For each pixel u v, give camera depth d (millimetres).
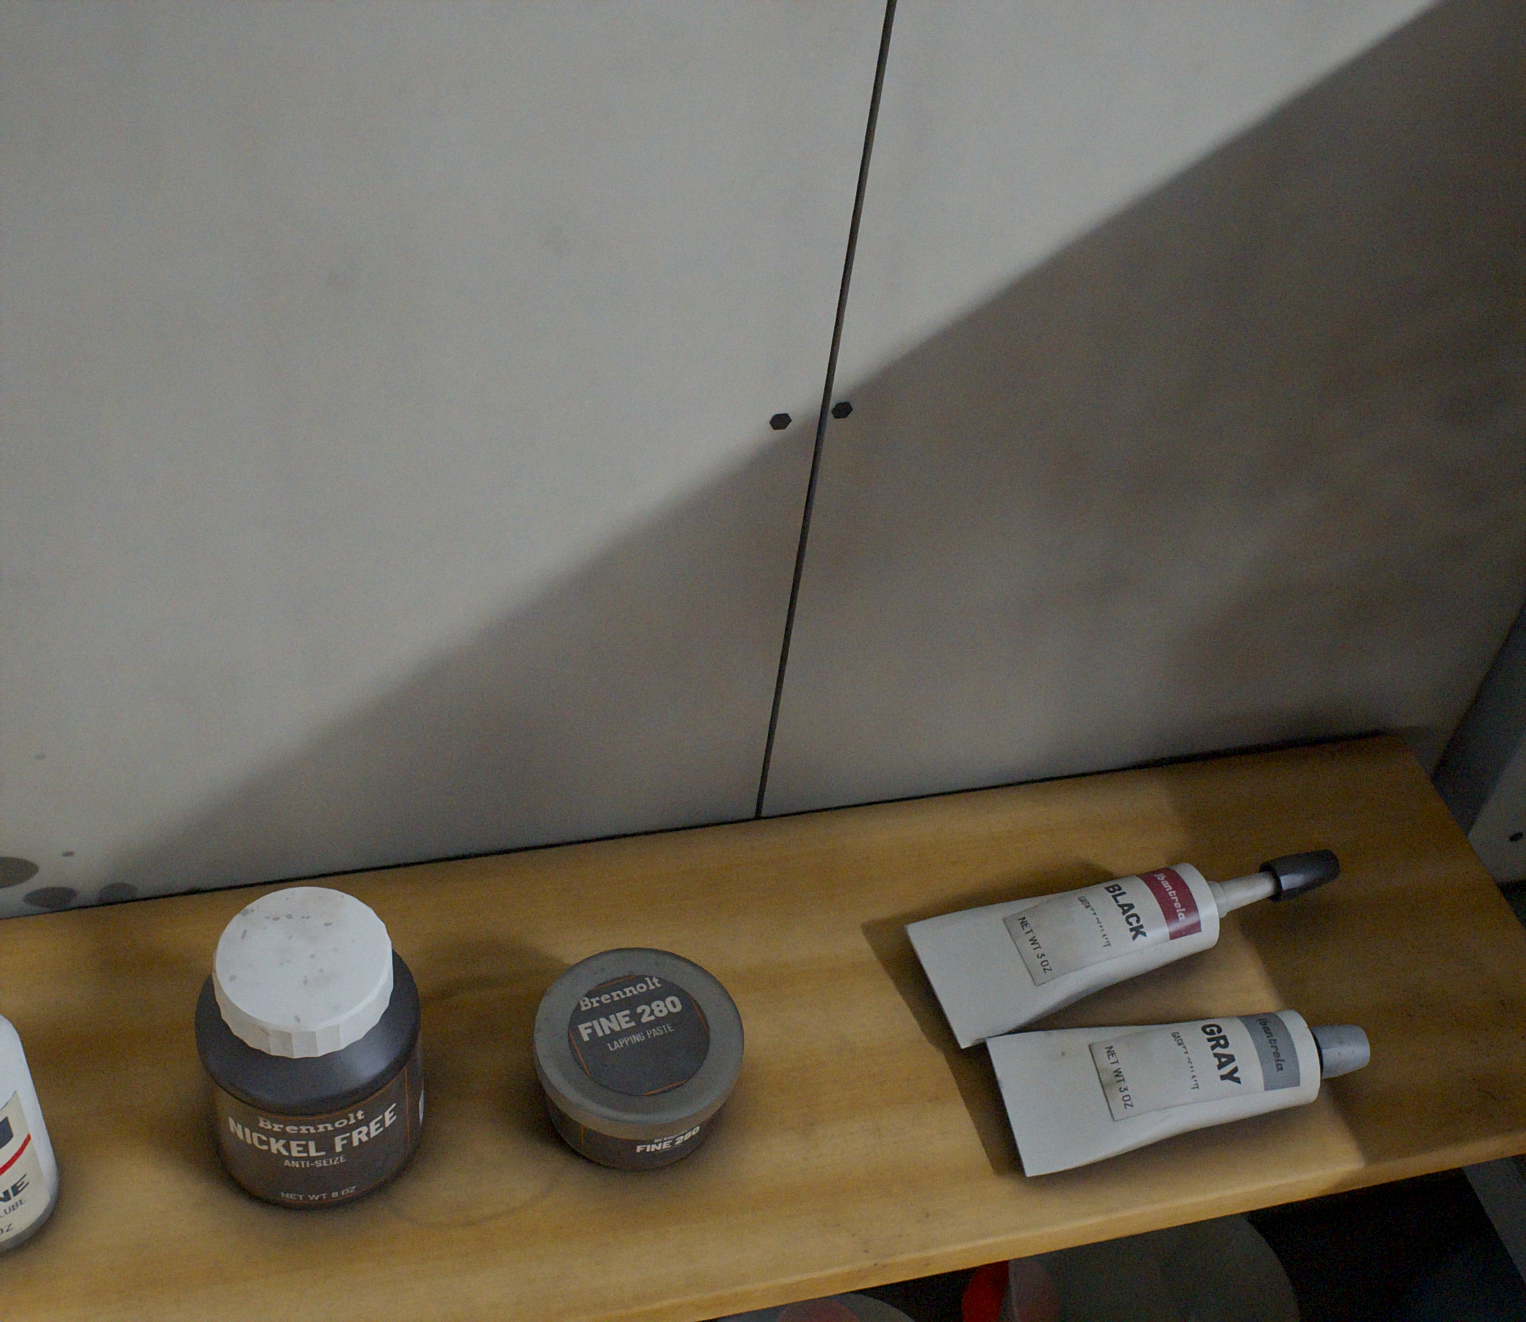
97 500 602
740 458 658
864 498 686
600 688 722
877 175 590
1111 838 805
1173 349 673
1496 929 792
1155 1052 699
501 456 631
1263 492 738
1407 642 830
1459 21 603
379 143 540
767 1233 662
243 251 553
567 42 532
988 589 737
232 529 624
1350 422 722
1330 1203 1247
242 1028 593
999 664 771
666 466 652
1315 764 848
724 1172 677
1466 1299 1025
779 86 559
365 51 519
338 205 550
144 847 720
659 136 561
